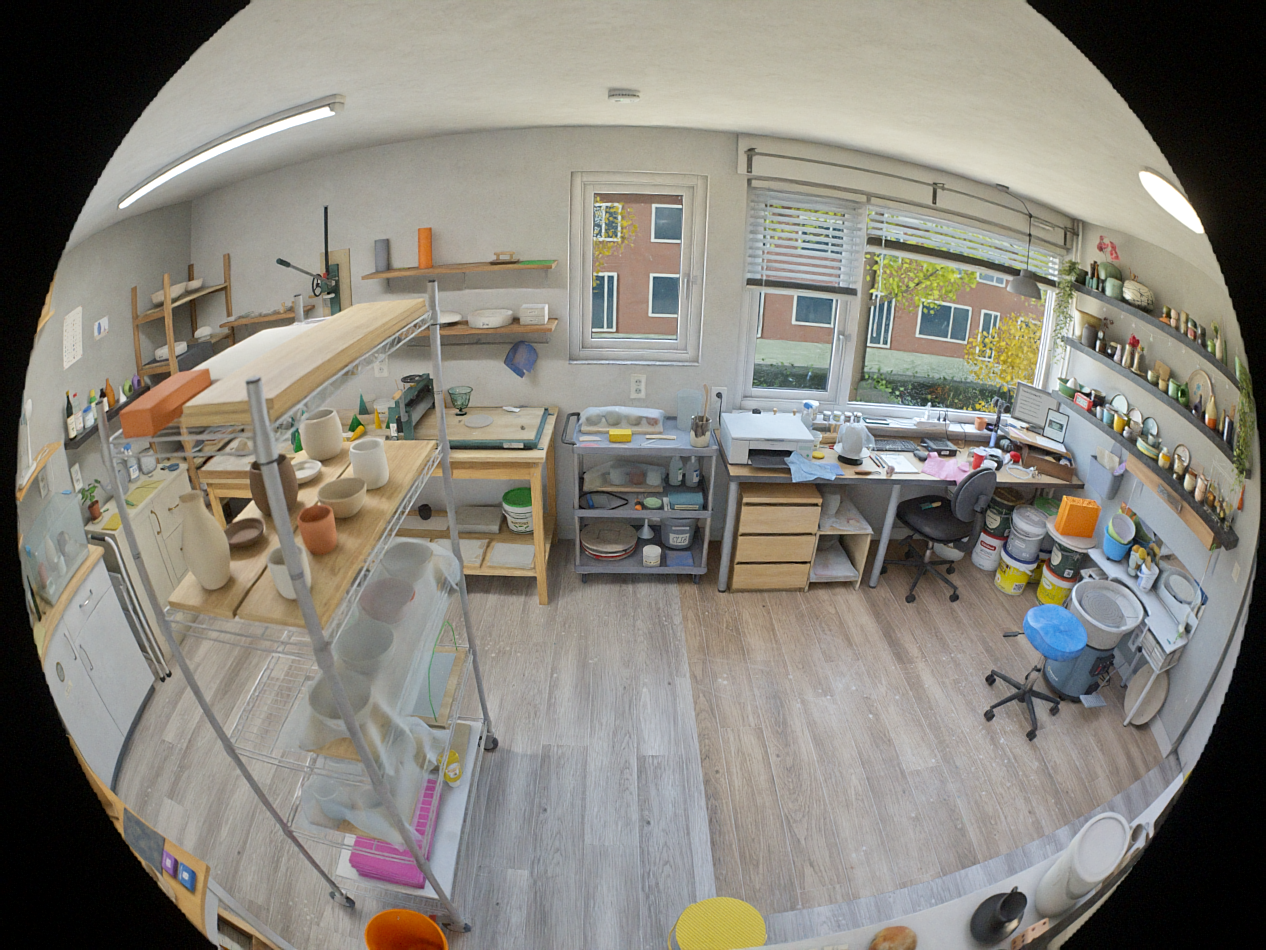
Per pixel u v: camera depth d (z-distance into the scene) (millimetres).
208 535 907
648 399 3391
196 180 1921
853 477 2954
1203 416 1766
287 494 1207
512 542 3334
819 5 715
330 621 2899
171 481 2483
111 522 2004
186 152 1218
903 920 840
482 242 2959
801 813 2004
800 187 2823
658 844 1898
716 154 2776
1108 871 571
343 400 3323
